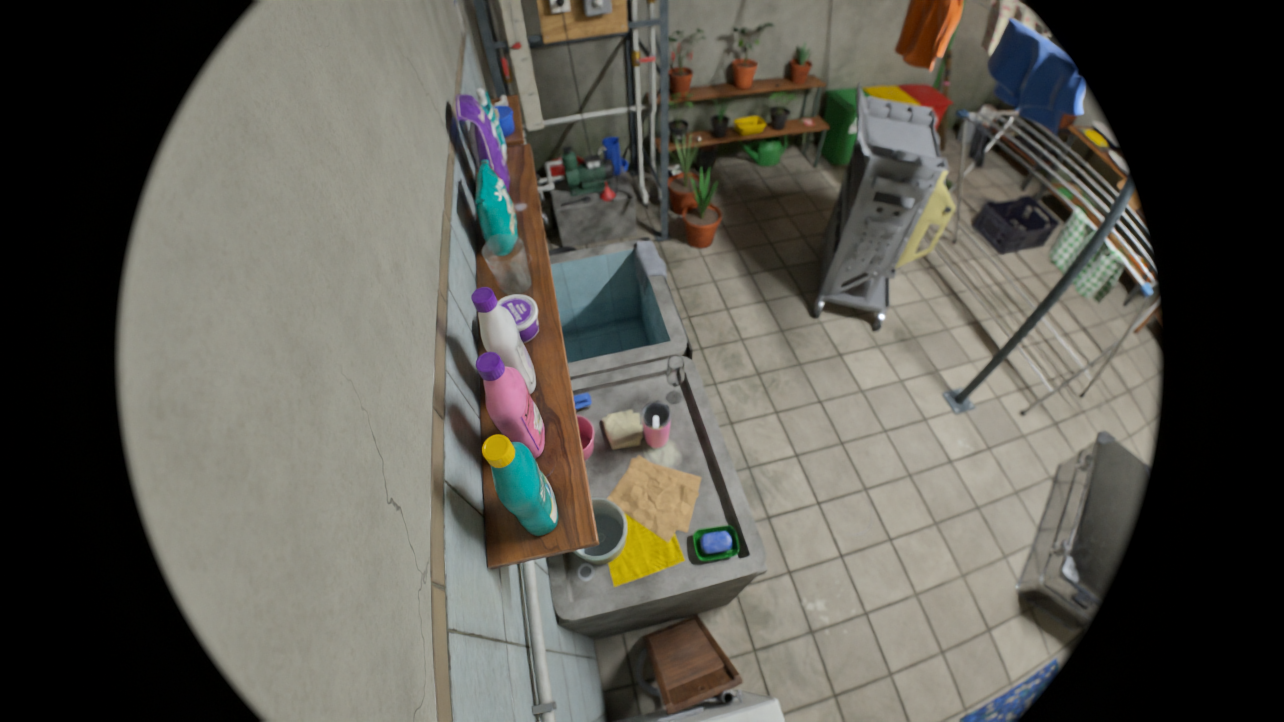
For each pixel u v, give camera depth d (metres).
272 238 0.349
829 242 2.737
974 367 2.459
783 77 3.350
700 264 3.033
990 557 1.861
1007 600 1.745
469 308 1.004
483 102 1.282
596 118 3.321
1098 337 2.539
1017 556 1.849
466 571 0.636
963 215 3.263
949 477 2.097
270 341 0.326
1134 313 2.644
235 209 0.304
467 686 0.527
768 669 1.684
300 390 0.354
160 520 0.190
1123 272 2.881
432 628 0.486
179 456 0.218
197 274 0.257
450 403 0.740
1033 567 1.741
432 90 1.022
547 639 1.020
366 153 0.579
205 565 0.216
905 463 2.155
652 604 1.237
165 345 0.222
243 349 0.294
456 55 1.445
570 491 0.796
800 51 3.115
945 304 2.743
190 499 0.219
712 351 2.606
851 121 3.345
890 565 1.884
